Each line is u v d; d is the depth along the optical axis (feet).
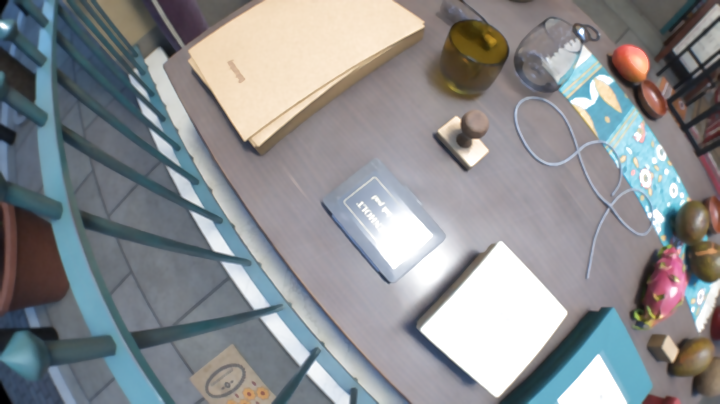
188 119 2.470
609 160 1.367
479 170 1.320
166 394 0.444
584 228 1.277
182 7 2.111
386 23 1.350
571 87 1.448
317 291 1.186
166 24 2.130
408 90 1.397
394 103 1.378
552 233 1.267
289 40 1.312
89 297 0.454
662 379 1.079
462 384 1.111
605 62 1.535
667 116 1.483
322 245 1.227
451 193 1.292
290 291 2.183
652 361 1.112
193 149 2.405
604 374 0.949
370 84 1.397
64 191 0.504
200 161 2.383
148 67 2.609
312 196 1.270
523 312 0.983
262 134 1.210
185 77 1.394
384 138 1.337
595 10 5.158
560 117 1.406
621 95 1.466
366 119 1.355
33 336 0.233
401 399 2.019
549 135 1.378
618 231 1.279
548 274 1.225
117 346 0.437
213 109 1.350
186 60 1.420
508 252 1.032
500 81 1.434
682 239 1.151
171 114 2.479
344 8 1.368
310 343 1.884
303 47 1.303
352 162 1.308
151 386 0.426
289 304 1.959
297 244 1.225
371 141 1.332
